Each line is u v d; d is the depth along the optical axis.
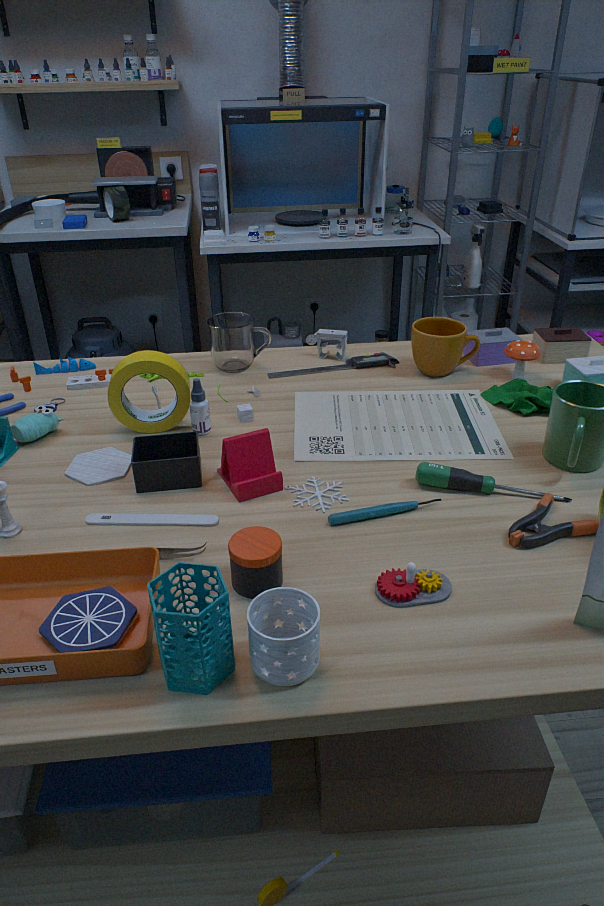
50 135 2.582
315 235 2.357
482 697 0.581
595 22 2.563
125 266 2.867
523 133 2.744
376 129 2.348
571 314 3.009
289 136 2.521
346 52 2.534
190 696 0.587
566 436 0.856
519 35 2.534
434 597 0.680
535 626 0.650
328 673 0.606
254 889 1.085
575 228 2.550
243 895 1.078
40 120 2.553
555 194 2.521
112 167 2.387
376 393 1.080
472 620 0.658
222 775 1.094
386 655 0.622
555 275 2.663
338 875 1.101
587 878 1.091
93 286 2.898
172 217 2.366
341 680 0.599
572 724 1.585
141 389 1.108
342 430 0.980
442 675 0.602
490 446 0.934
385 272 2.990
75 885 1.095
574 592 0.688
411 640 0.637
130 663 0.592
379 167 2.339
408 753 1.109
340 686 0.593
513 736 1.133
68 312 2.946
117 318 2.981
